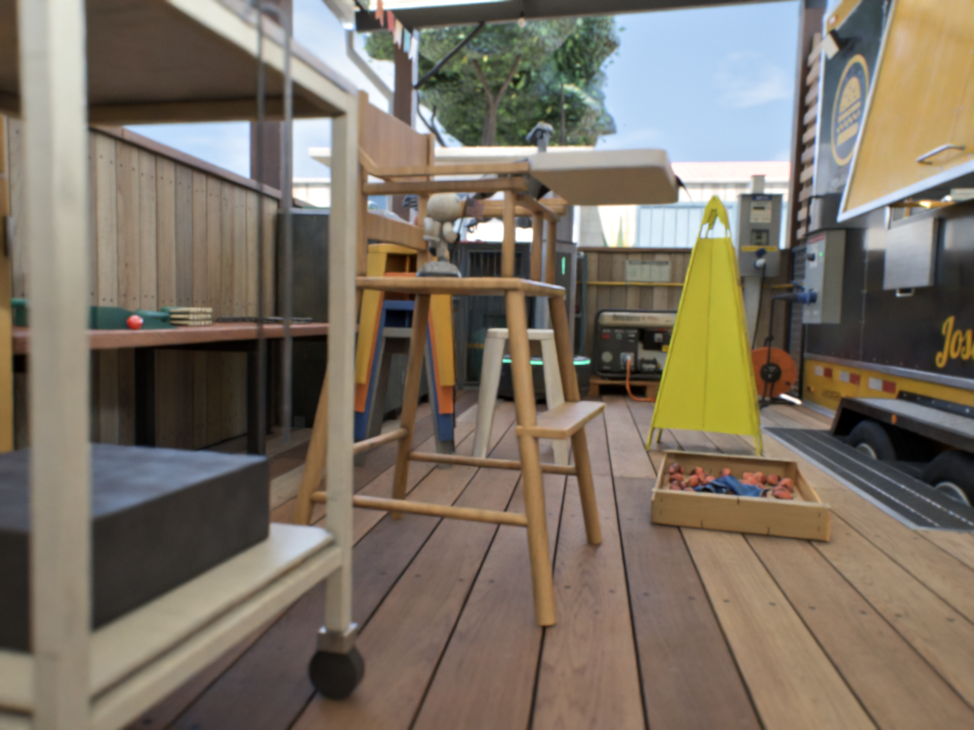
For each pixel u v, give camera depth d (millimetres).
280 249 3087
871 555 1615
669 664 1078
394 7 5501
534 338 2487
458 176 9935
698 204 11823
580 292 5216
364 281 1326
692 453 2321
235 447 2655
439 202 1390
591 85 15311
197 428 2552
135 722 898
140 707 587
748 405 2636
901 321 3188
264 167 3128
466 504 1943
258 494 883
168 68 829
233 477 831
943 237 2843
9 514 639
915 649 1162
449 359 2381
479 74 13077
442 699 963
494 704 955
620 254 5159
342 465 931
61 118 487
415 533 1677
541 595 1194
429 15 5267
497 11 5198
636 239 11995
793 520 1715
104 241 2040
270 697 960
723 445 2967
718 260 2669
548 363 2480
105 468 824
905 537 1760
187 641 667
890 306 3309
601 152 1167
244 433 2904
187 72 841
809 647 1149
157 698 606
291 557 843
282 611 1230
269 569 803
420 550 1586
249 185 2832
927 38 2830
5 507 661
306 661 1058
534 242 1403
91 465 838
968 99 2370
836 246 3934
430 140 1623
